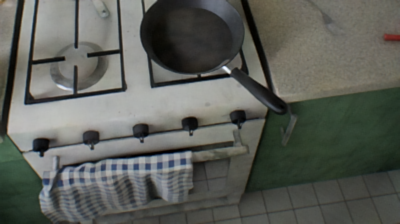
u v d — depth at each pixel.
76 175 0.982
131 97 0.967
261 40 1.047
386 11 1.091
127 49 1.054
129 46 1.059
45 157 1.023
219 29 1.025
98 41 1.073
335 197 1.640
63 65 1.009
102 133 0.979
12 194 1.249
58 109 0.954
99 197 1.098
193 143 1.078
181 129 1.026
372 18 1.078
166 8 1.059
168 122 0.981
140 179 1.035
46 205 1.032
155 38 1.015
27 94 0.936
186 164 0.996
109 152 1.051
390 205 1.614
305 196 1.647
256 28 1.073
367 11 1.094
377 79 0.964
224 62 0.922
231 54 0.960
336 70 0.984
